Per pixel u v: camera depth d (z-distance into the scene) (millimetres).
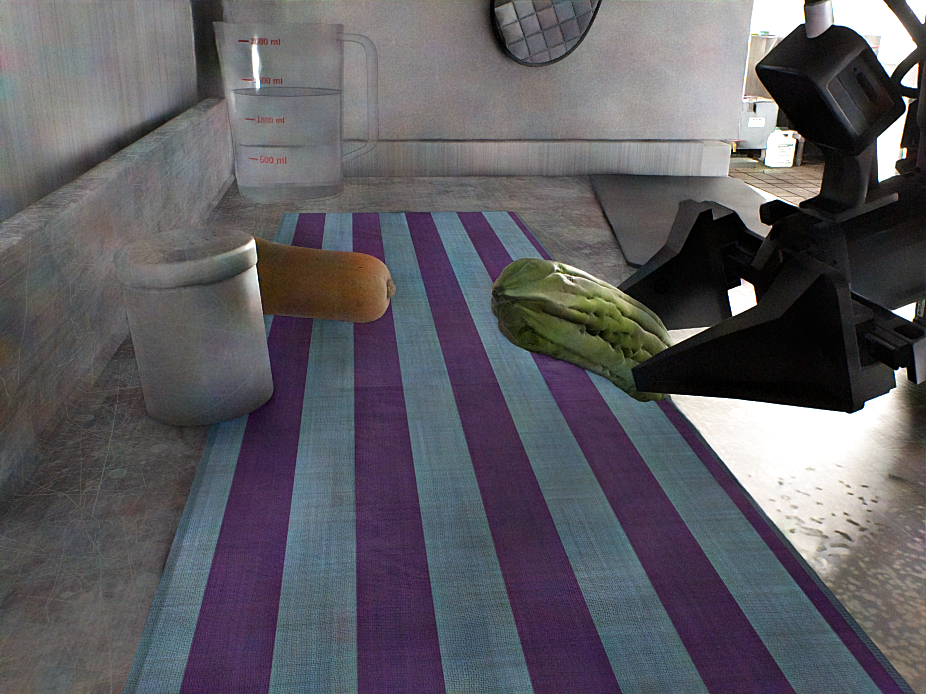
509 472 417
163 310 435
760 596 330
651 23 1186
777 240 383
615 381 389
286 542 359
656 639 307
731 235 427
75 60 646
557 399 497
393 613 317
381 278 595
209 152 980
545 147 1226
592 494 399
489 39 1168
